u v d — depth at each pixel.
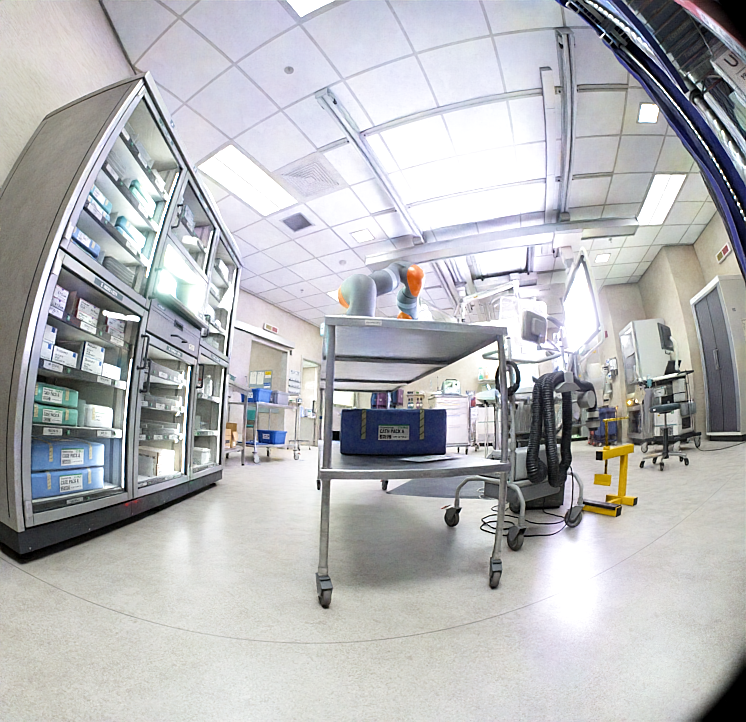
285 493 2.331
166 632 0.503
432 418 1.296
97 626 0.430
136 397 1.306
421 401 8.810
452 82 1.770
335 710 0.326
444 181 2.955
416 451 1.277
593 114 1.584
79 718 0.153
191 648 0.467
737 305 1.480
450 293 5.638
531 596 0.638
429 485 2.631
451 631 0.562
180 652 0.442
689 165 1.432
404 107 2.105
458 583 0.827
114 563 0.773
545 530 1.158
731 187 0.291
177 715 0.254
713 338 1.956
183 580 0.791
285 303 6.713
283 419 6.781
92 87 1.239
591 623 0.404
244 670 0.427
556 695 0.234
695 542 0.462
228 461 3.947
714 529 0.443
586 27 0.860
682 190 1.794
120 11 1.001
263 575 0.924
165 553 0.966
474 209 3.334
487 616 0.597
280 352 7.555
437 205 3.369
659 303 3.354
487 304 5.893
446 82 1.783
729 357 1.612
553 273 4.509
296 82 1.918
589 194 2.566
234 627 0.589
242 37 1.473
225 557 1.037
